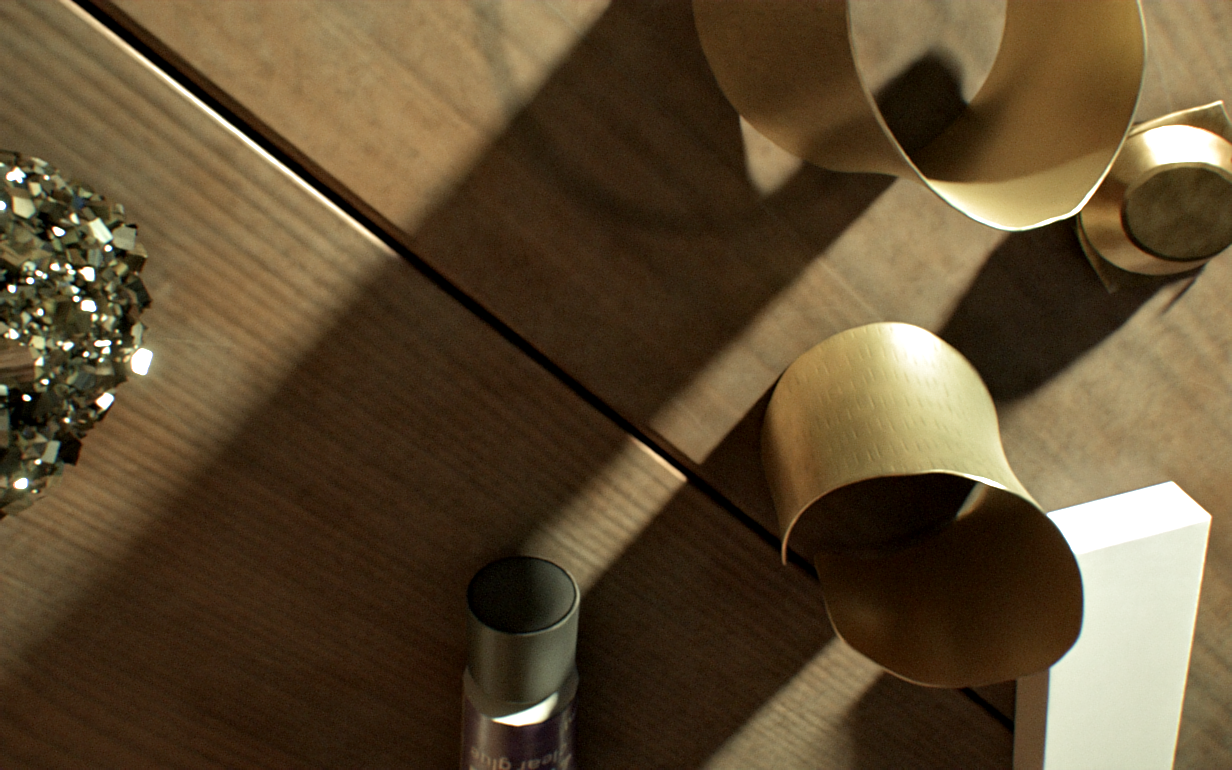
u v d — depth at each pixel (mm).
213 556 219
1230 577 281
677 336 214
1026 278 223
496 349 208
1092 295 229
